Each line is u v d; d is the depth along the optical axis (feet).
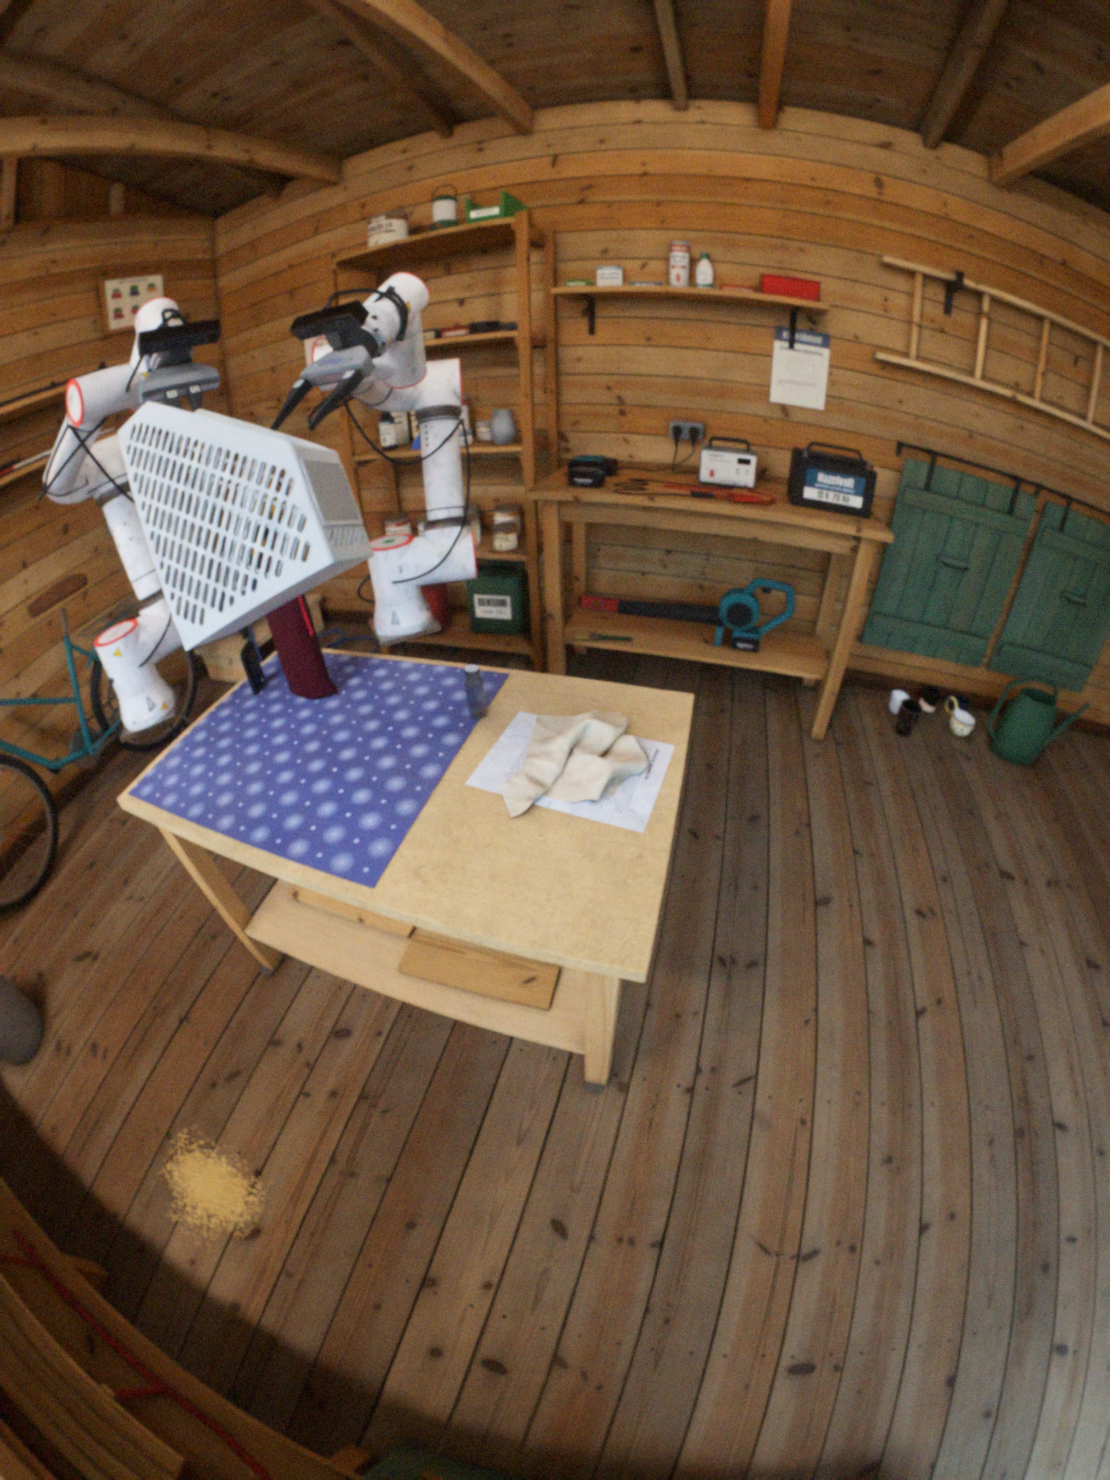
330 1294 2.020
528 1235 2.535
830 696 6.097
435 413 3.437
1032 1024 3.265
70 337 3.640
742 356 5.310
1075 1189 1.968
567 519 5.711
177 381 1.653
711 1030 3.729
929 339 4.408
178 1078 3.079
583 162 4.073
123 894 4.458
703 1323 1.980
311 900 3.851
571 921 2.153
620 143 3.817
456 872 2.350
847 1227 2.369
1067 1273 1.424
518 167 4.220
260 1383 1.301
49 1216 1.667
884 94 2.318
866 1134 2.899
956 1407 0.922
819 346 4.946
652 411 6.041
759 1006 3.857
